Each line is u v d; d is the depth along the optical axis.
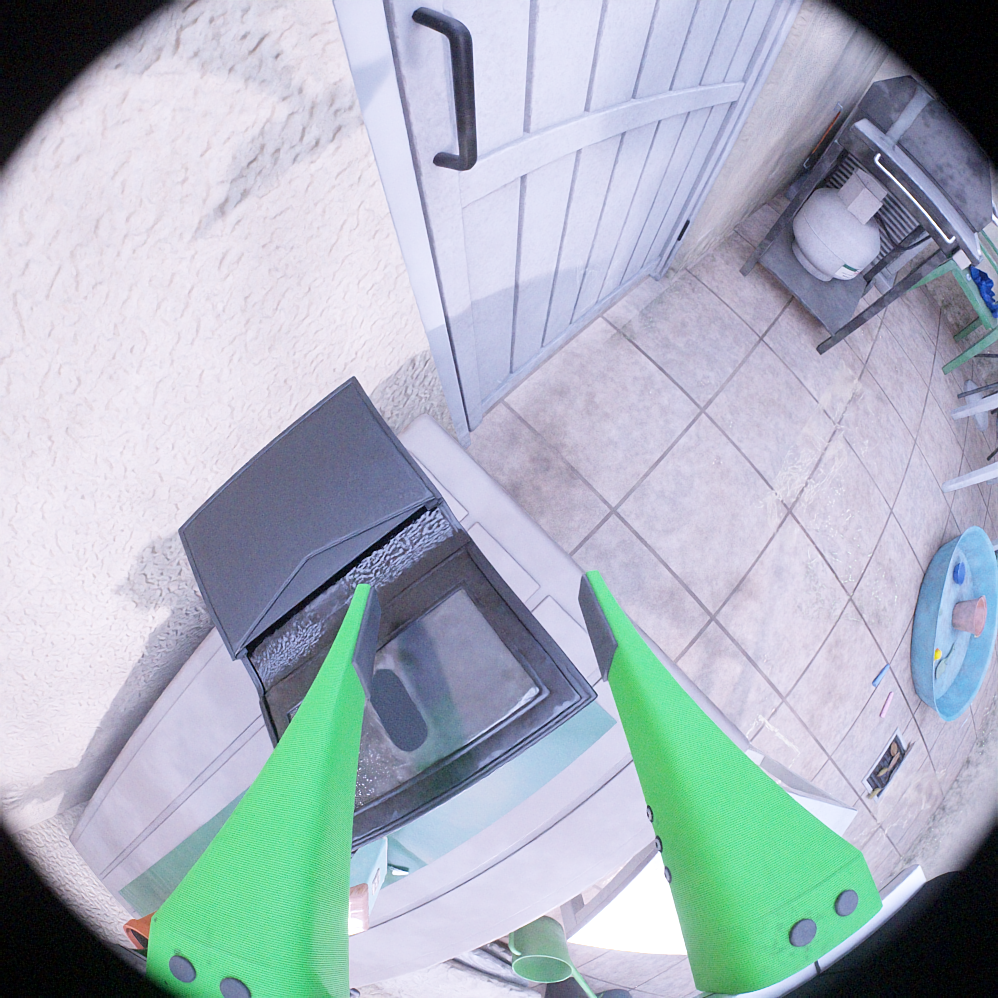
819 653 0.929
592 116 0.314
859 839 0.773
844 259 0.833
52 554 0.179
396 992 0.503
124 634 0.325
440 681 0.093
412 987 0.513
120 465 0.209
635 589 0.968
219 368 0.238
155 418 0.215
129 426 0.197
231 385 0.261
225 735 0.350
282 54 0.089
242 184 0.145
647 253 0.887
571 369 1.059
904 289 0.628
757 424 1.040
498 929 0.311
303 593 0.107
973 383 1.064
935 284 1.131
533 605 0.383
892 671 0.905
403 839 0.334
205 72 0.072
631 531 0.992
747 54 0.294
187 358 0.207
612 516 0.997
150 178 0.098
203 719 0.353
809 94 0.451
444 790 0.077
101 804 0.308
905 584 0.955
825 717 0.891
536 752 0.355
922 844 0.649
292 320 0.264
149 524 0.275
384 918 0.311
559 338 0.912
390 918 0.312
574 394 1.047
